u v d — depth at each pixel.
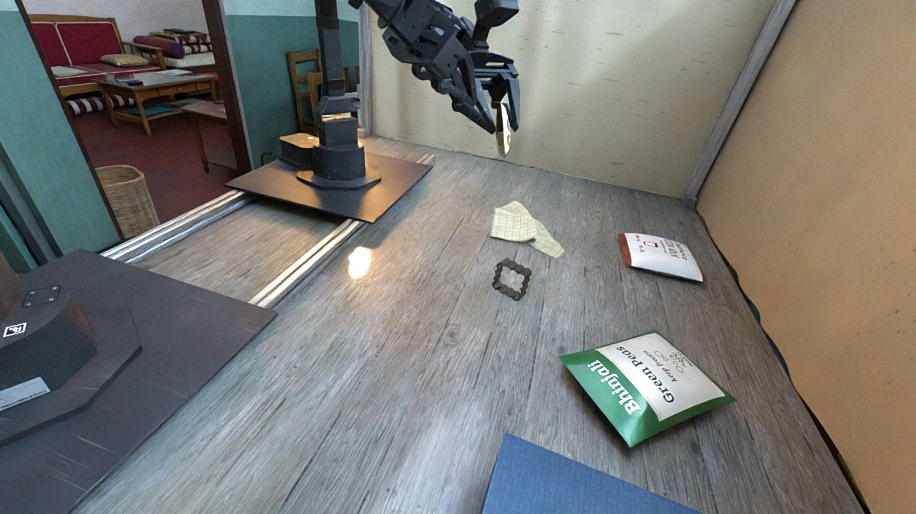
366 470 0.418
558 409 0.509
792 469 0.473
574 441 0.473
